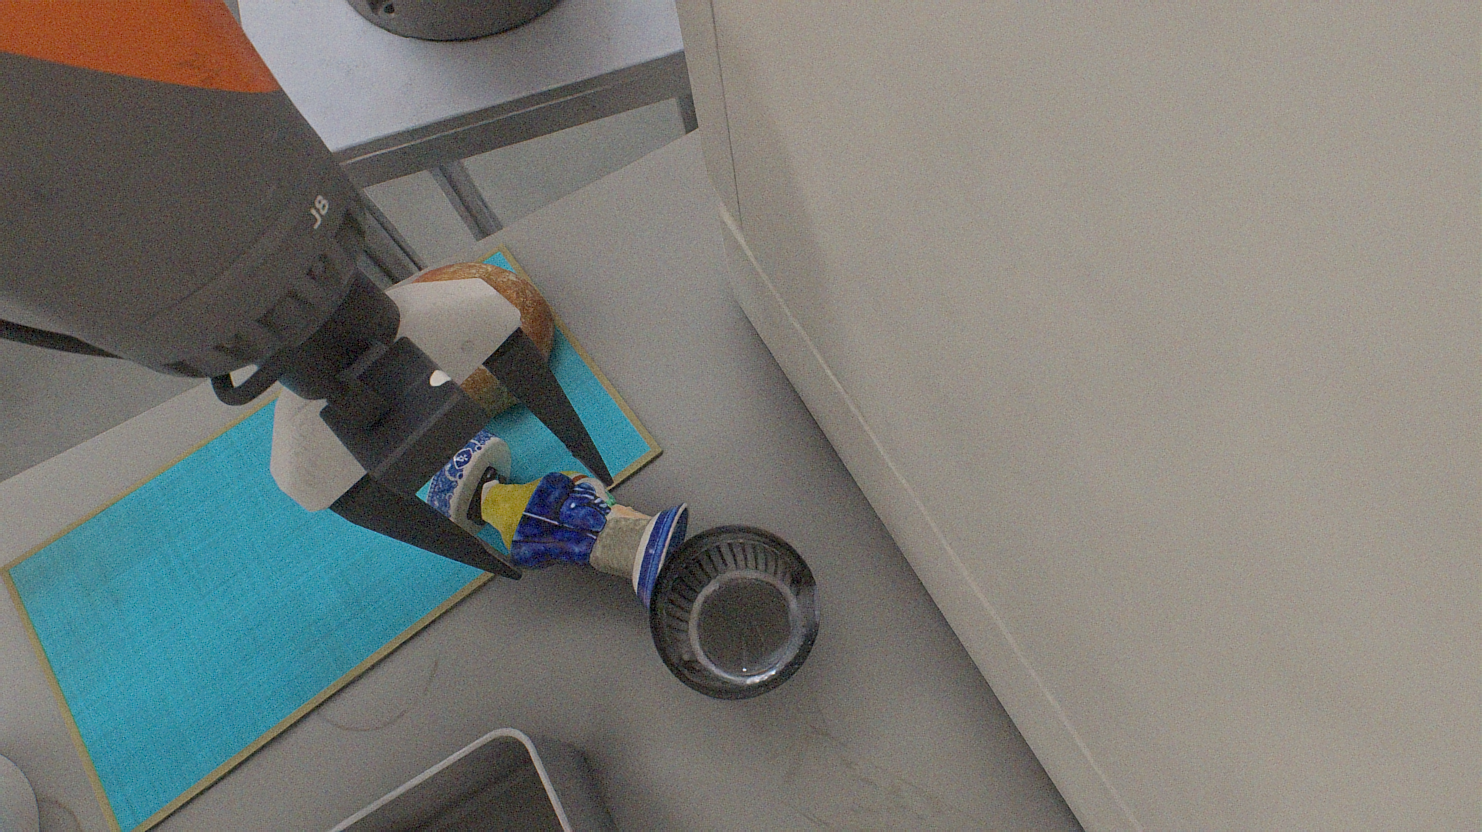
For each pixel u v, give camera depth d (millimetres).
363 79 686
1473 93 87
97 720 475
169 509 516
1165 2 114
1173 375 156
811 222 307
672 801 447
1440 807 153
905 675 462
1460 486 113
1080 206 155
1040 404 213
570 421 429
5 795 452
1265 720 193
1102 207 149
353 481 358
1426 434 113
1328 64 99
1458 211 94
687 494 505
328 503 357
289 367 261
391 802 365
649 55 678
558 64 680
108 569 505
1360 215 105
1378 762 162
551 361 537
